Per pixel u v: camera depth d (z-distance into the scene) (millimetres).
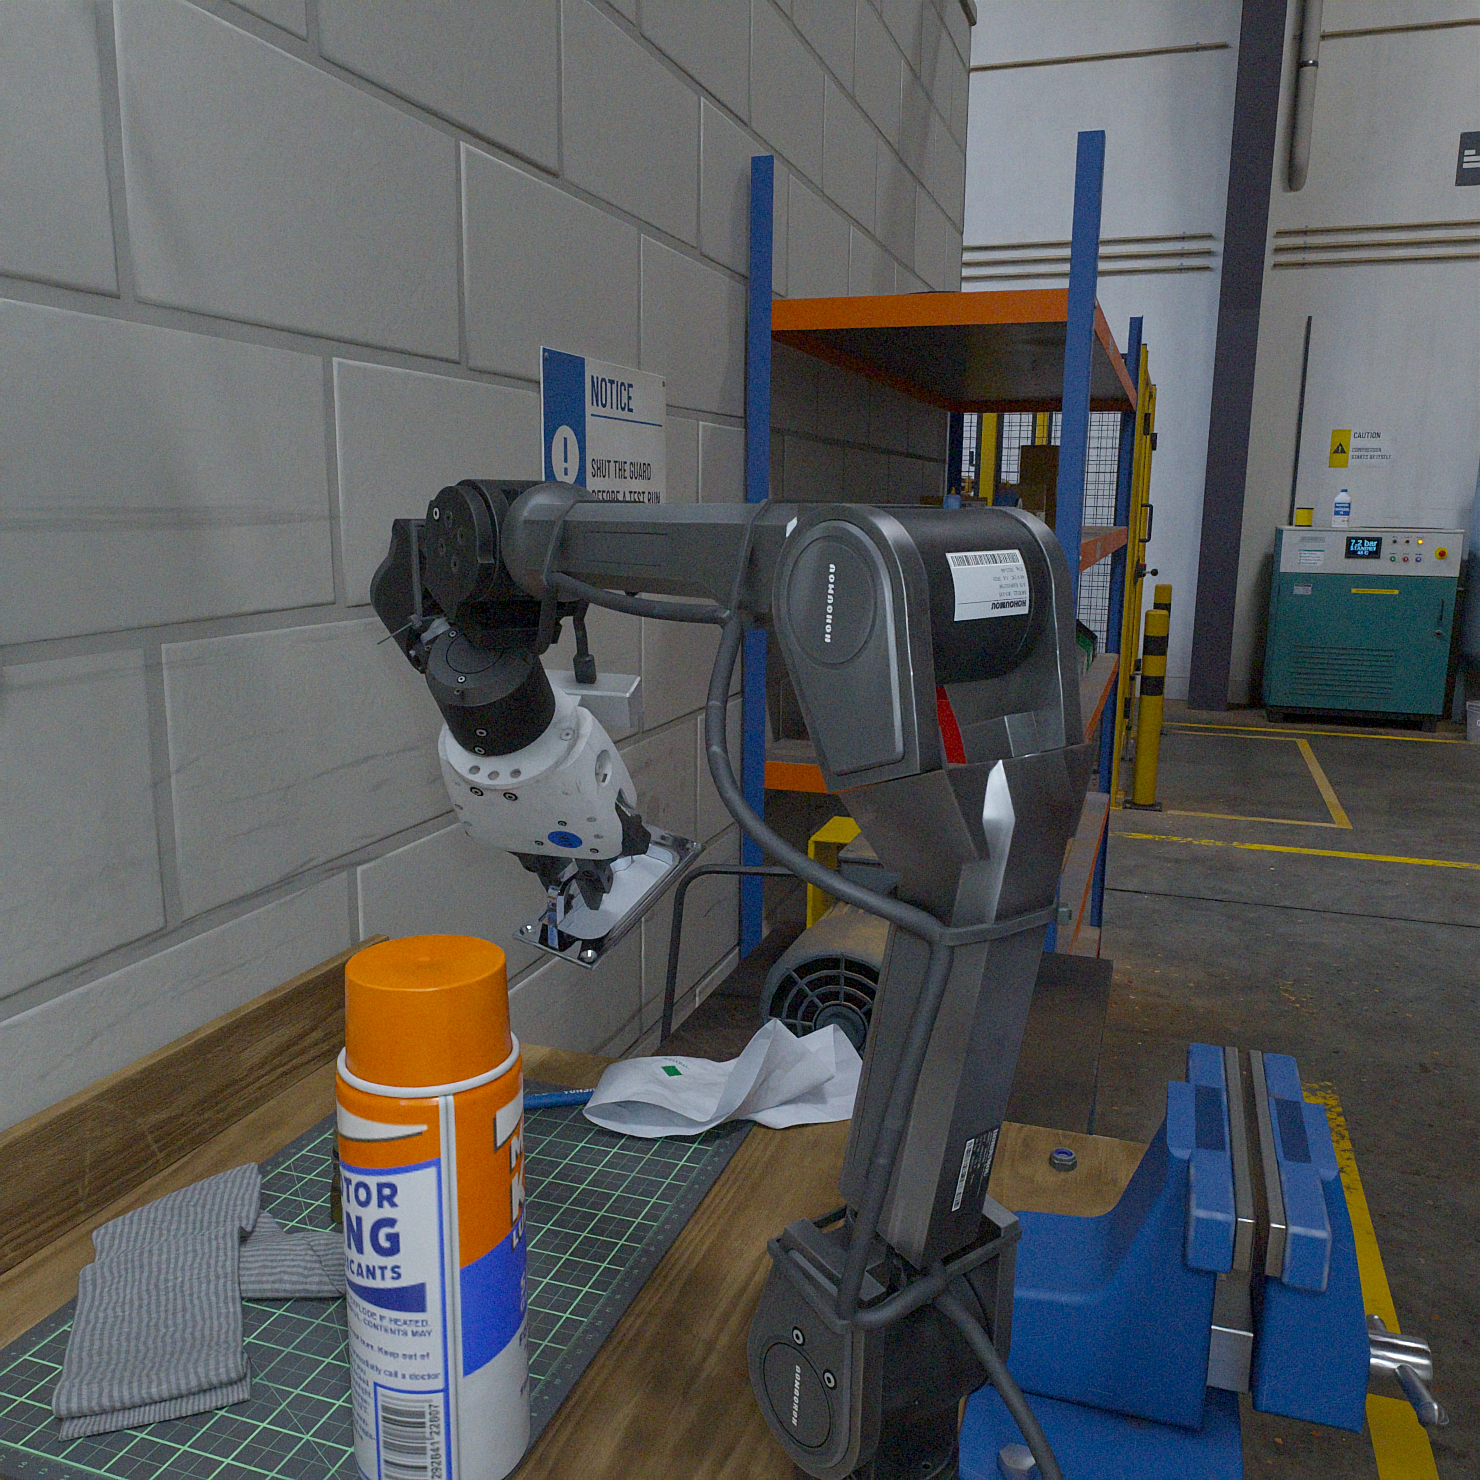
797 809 2392
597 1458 613
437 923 1215
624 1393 658
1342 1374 588
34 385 749
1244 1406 1949
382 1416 570
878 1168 403
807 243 2196
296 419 972
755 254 1882
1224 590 8452
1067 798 403
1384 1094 2994
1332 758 7016
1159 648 5656
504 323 1251
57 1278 748
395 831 1138
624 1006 1663
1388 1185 2592
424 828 1184
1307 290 8378
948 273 3439
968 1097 423
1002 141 8815
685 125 1650
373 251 1046
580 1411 644
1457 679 8223
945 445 3580
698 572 480
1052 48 8613
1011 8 8650
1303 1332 590
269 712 967
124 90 796
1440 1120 2870
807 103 2138
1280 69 7694
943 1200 436
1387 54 8008
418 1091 539
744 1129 927
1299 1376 594
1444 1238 2405
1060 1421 622
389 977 548
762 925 2231
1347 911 4352
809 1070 940
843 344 2288
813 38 2142
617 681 783
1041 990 1637
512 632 633
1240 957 3894
